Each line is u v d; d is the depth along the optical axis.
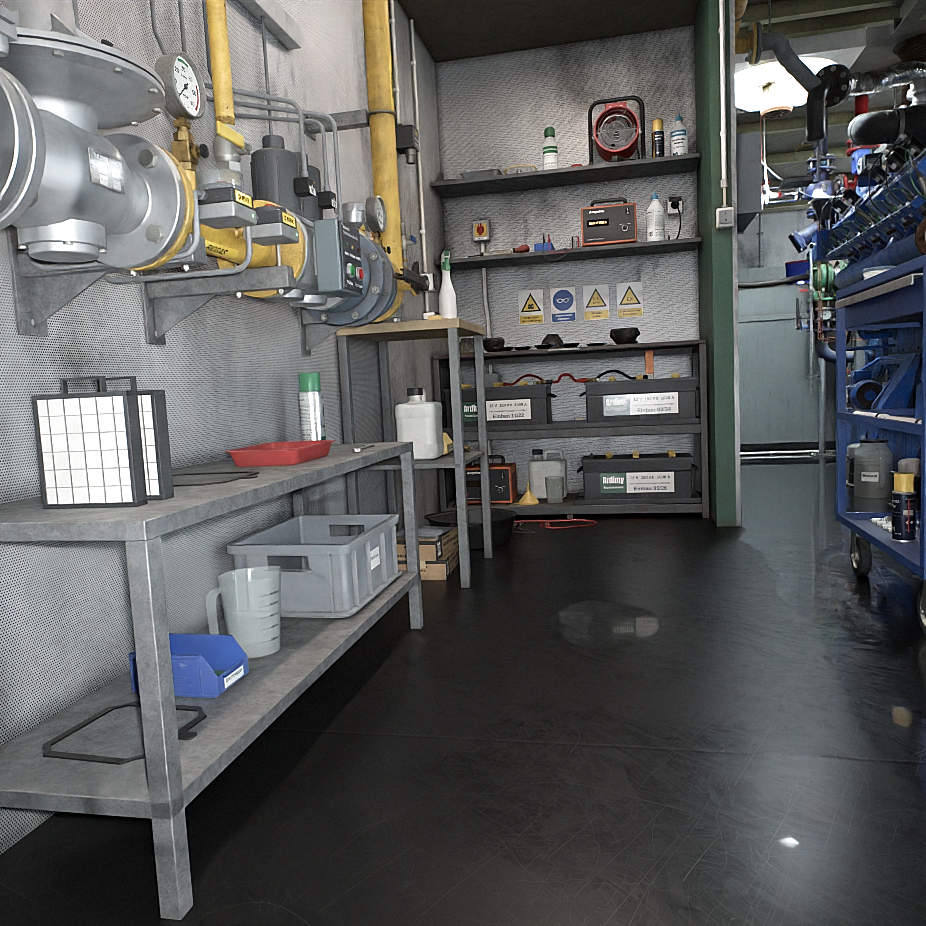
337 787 1.293
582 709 1.550
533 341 4.057
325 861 1.091
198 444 1.705
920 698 1.524
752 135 3.153
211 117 1.799
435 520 3.340
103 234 0.983
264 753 1.430
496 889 1.012
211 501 1.081
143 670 0.954
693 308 3.870
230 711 1.236
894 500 2.132
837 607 2.126
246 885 1.047
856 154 5.190
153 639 0.946
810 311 5.674
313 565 1.710
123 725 1.204
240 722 1.192
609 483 3.653
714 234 3.207
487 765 1.342
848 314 2.369
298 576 1.721
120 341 1.452
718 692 1.600
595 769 1.309
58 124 0.901
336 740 1.468
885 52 4.794
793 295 6.001
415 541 2.095
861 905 0.948
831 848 1.063
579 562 2.802
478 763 1.350
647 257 3.890
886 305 2.023
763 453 6.068
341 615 1.696
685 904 0.965
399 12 3.375
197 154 1.248
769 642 1.879
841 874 1.008
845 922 0.921
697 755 1.340
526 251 3.770
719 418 3.283
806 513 3.529
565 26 3.670
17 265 1.206
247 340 1.938
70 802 0.999
